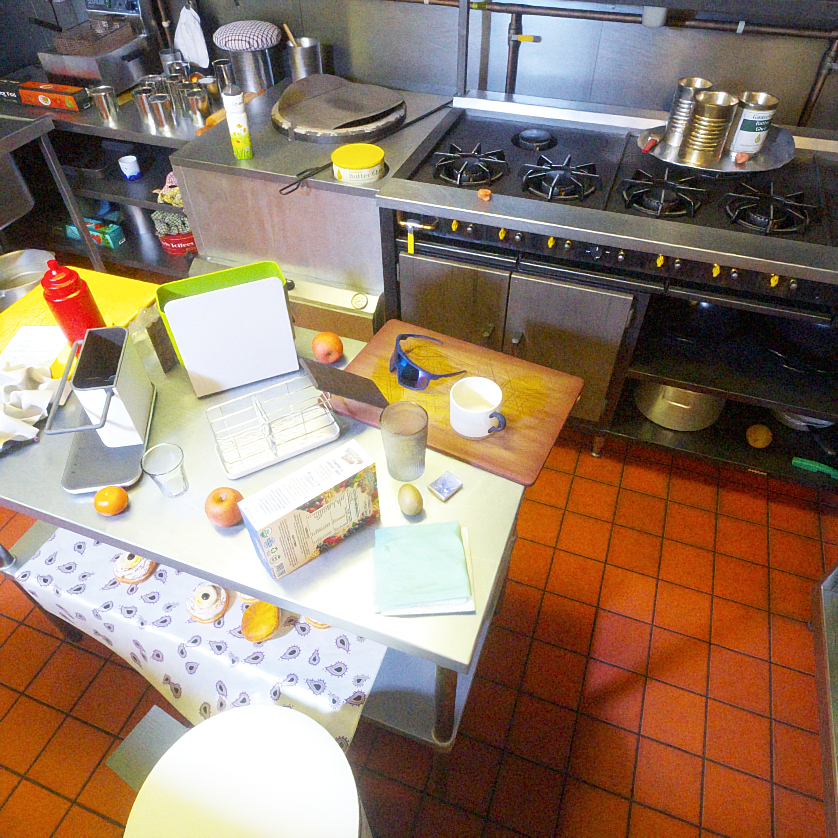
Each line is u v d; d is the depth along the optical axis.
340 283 2.170
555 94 2.319
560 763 1.589
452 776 1.573
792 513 2.106
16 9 2.776
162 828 0.908
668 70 2.141
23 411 1.174
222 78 2.544
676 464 2.261
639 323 1.818
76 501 1.068
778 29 1.919
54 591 1.481
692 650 1.786
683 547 2.021
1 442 1.145
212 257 2.300
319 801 0.929
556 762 1.591
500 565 0.972
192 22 2.549
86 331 1.135
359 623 0.907
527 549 2.025
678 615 1.860
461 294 1.939
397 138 2.124
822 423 2.121
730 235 1.616
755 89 2.090
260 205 2.065
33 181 2.694
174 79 2.408
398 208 1.803
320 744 0.987
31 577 1.503
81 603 1.460
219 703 1.355
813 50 1.966
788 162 1.950
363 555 0.986
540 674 1.746
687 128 1.825
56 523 1.068
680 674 1.740
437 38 2.331
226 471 1.094
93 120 2.396
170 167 2.753
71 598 1.468
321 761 0.968
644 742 1.620
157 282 3.125
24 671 1.775
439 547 0.974
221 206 2.127
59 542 1.576
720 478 2.216
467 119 2.229
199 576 0.999
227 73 2.535
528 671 1.752
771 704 1.682
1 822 1.519
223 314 1.133
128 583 1.472
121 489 1.047
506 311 1.938
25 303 1.453
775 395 1.842
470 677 1.326
